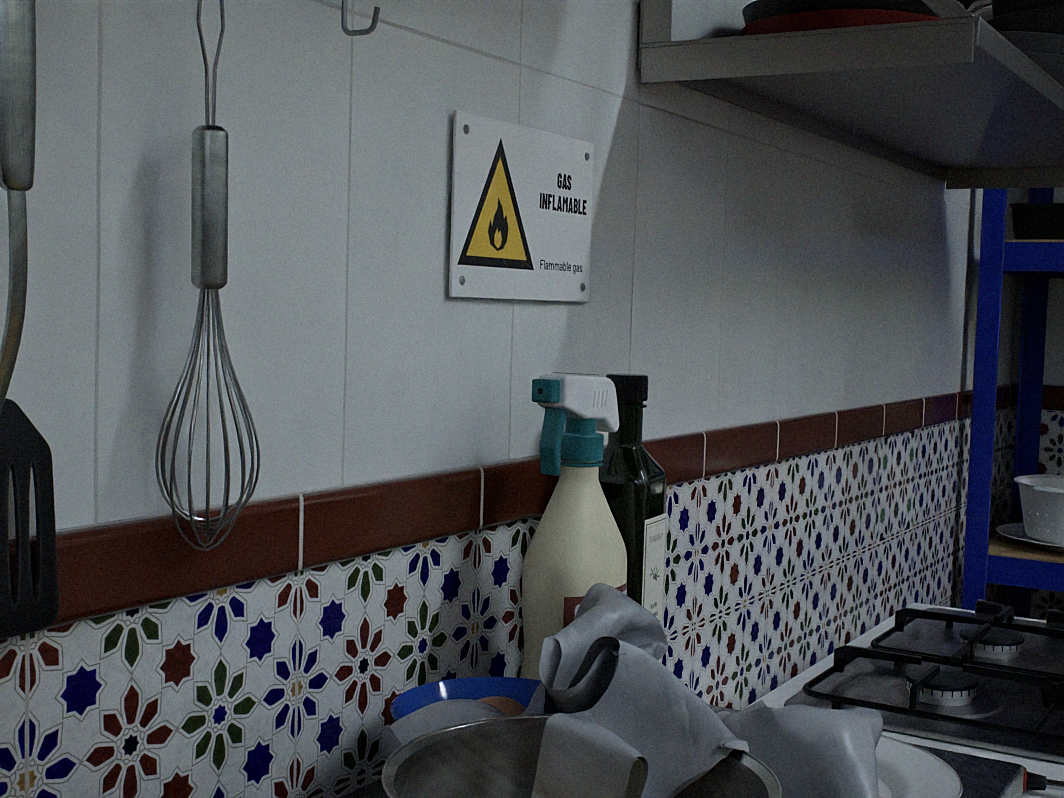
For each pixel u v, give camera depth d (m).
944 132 1.654
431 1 0.921
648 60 1.174
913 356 1.992
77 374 0.683
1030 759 1.293
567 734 0.735
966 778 0.952
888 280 1.862
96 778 0.707
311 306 0.834
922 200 1.983
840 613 1.762
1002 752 1.308
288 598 0.828
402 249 0.910
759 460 1.463
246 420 0.719
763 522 1.506
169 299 0.733
